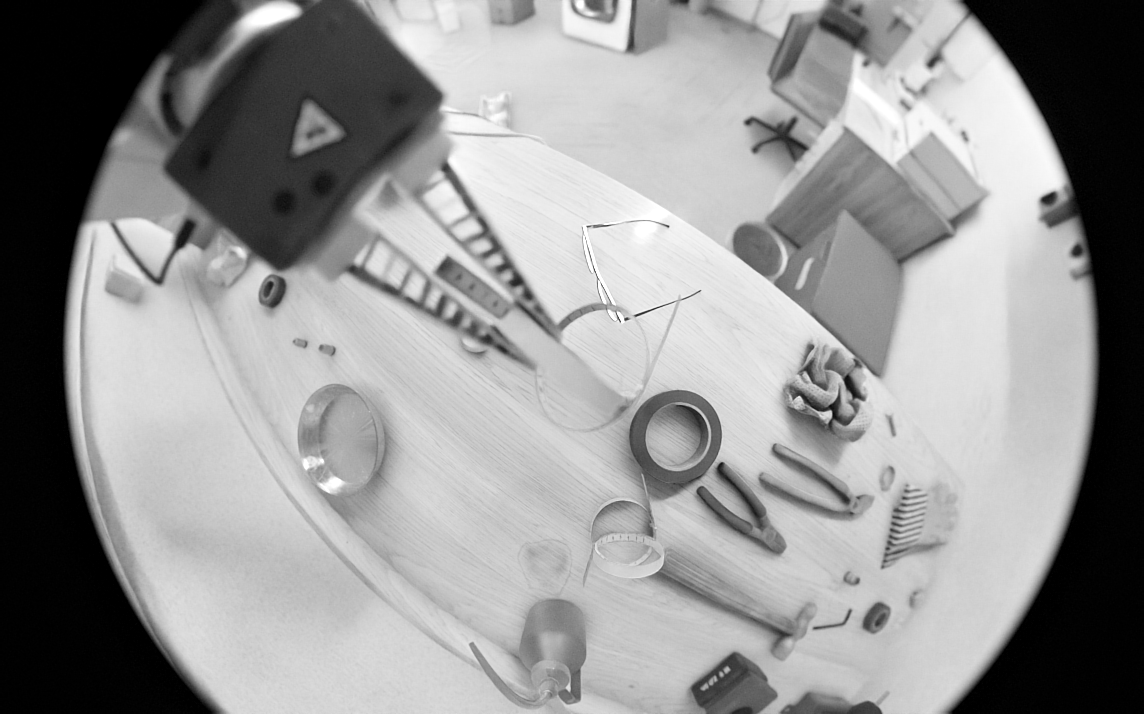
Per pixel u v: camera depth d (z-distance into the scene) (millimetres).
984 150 504
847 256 894
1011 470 257
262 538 205
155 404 171
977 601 186
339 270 87
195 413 231
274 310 390
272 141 55
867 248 907
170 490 135
